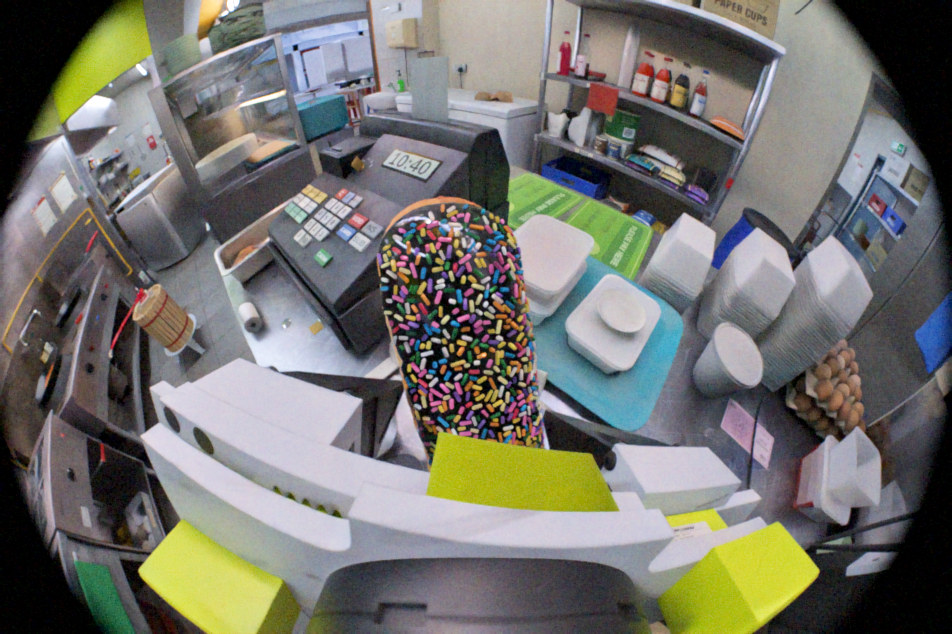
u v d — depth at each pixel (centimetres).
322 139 125.1
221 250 56.1
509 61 163.8
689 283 44.6
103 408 56.6
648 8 63.3
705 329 46.8
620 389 41.1
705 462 6.2
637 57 108.0
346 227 41.2
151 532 53.3
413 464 32.9
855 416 20.4
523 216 68.8
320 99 132.0
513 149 174.8
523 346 10.8
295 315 50.7
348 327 39.5
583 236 46.9
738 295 37.5
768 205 107.1
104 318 82.5
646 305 44.8
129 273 135.7
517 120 157.9
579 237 46.7
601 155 140.1
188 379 126.7
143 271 150.4
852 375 27.0
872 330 62.2
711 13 40.1
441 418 10.3
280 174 118.7
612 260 59.7
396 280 9.5
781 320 34.5
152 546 47.6
